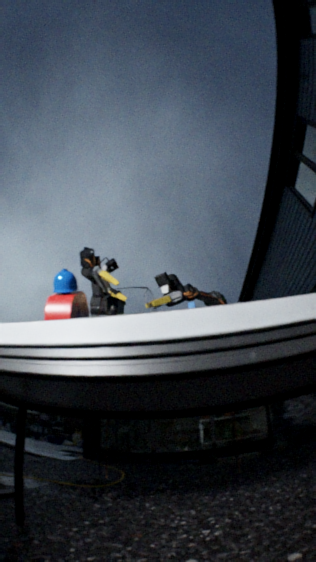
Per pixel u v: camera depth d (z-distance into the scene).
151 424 3.748
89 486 1.482
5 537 0.318
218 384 0.449
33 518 0.597
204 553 0.416
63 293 0.364
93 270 0.727
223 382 0.436
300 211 3.969
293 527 0.433
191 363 0.221
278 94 2.805
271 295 6.258
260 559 0.287
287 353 0.209
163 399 0.576
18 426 0.820
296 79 2.350
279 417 3.383
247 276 7.539
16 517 0.501
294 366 0.403
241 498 1.018
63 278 0.347
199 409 0.824
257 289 7.454
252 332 0.232
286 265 5.074
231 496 1.106
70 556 0.347
